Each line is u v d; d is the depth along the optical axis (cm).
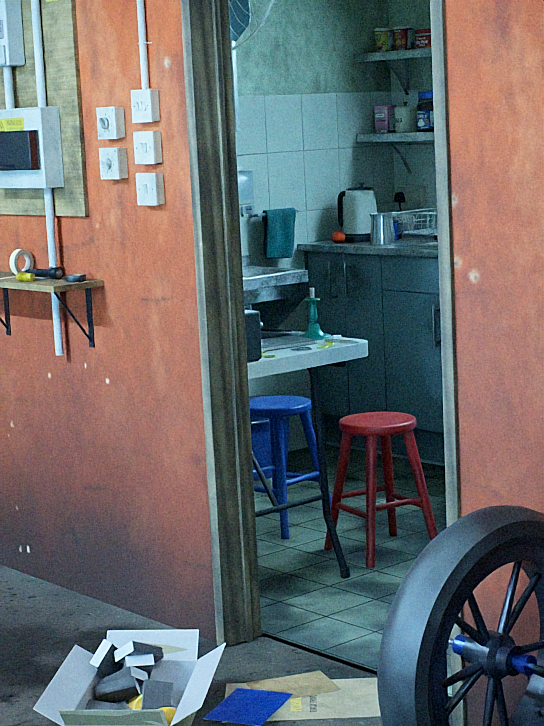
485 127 319.1
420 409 606.3
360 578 468.5
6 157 448.5
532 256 314.5
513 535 289.7
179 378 412.7
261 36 619.9
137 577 441.9
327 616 434.6
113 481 444.2
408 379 609.0
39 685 391.5
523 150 312.3
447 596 278.9
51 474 469.7
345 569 468.7
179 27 391.3
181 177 399.6
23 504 485.2
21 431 479.7
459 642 301.9
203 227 395.0
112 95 417.6
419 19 652.6
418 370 604.1
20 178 444.2
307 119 639.7
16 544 492.2
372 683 381.3
